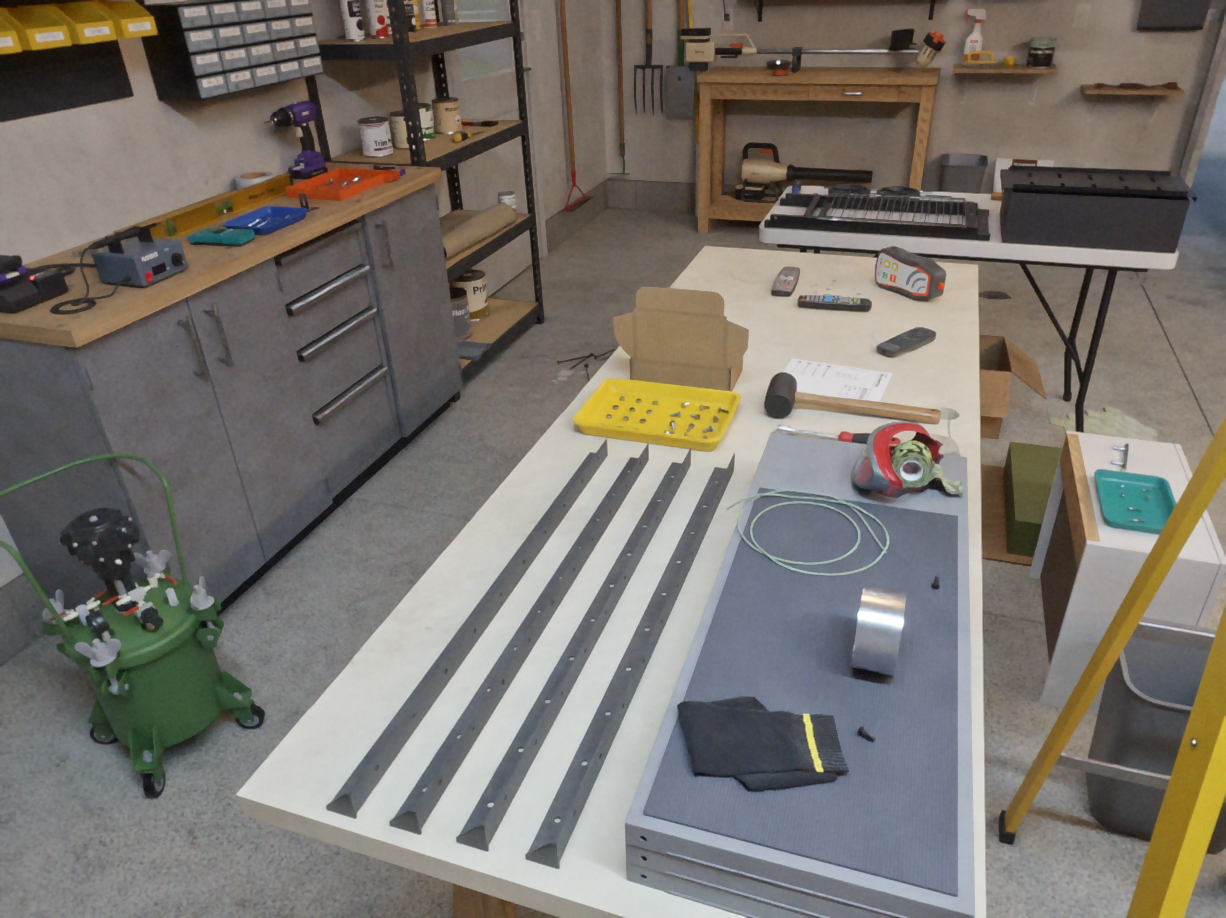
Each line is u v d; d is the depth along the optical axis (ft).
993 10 15.354
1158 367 11.608
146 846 5.817
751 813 2.594
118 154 7.711
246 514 7.662
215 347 7.047
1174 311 13.267
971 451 4.951
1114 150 15.797
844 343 6.323
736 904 2.621
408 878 5.554
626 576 3.979
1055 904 5.268
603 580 4.054
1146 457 6.794
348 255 8.629
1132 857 5.517
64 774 6.358
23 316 5.996
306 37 9.211
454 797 3.041
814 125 17.259
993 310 13.540
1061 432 10.196
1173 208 7.961
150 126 7.981
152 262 6.434
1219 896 5.278
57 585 7.407
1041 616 7.478
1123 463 6.674
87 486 6.563
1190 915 5.182
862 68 16.267
